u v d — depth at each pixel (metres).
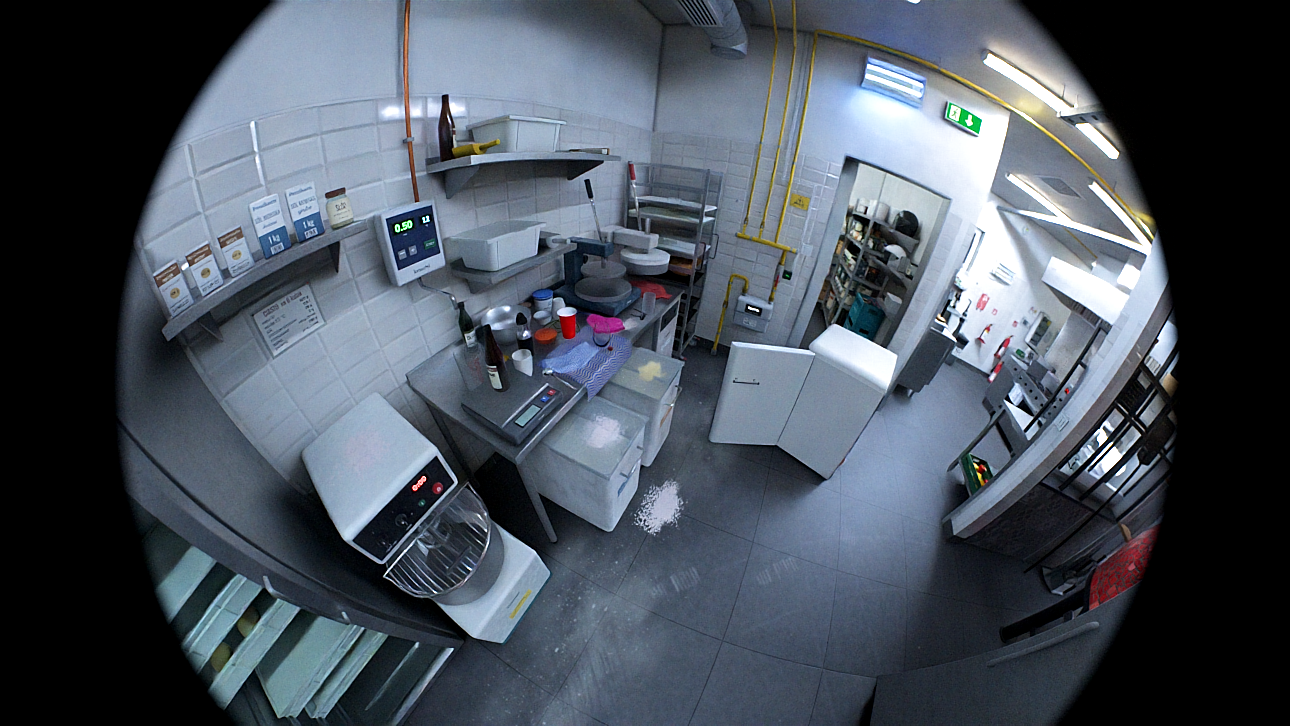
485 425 0.967
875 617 1.140
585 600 1.263
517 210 1.290
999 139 0.804
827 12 0.783
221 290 0.225
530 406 0.991
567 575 1.352
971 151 1.003
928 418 2.545
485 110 0.848
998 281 2.774
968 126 0.894
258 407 0.465
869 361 1.514
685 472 1.928
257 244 0.351
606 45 1.146
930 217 1.825
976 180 1.097
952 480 1.881
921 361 2.512
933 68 0.790
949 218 1.383
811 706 0.829
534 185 1.310
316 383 0.667
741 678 0.985
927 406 2.716
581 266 1.718
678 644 1.125
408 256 0.807
